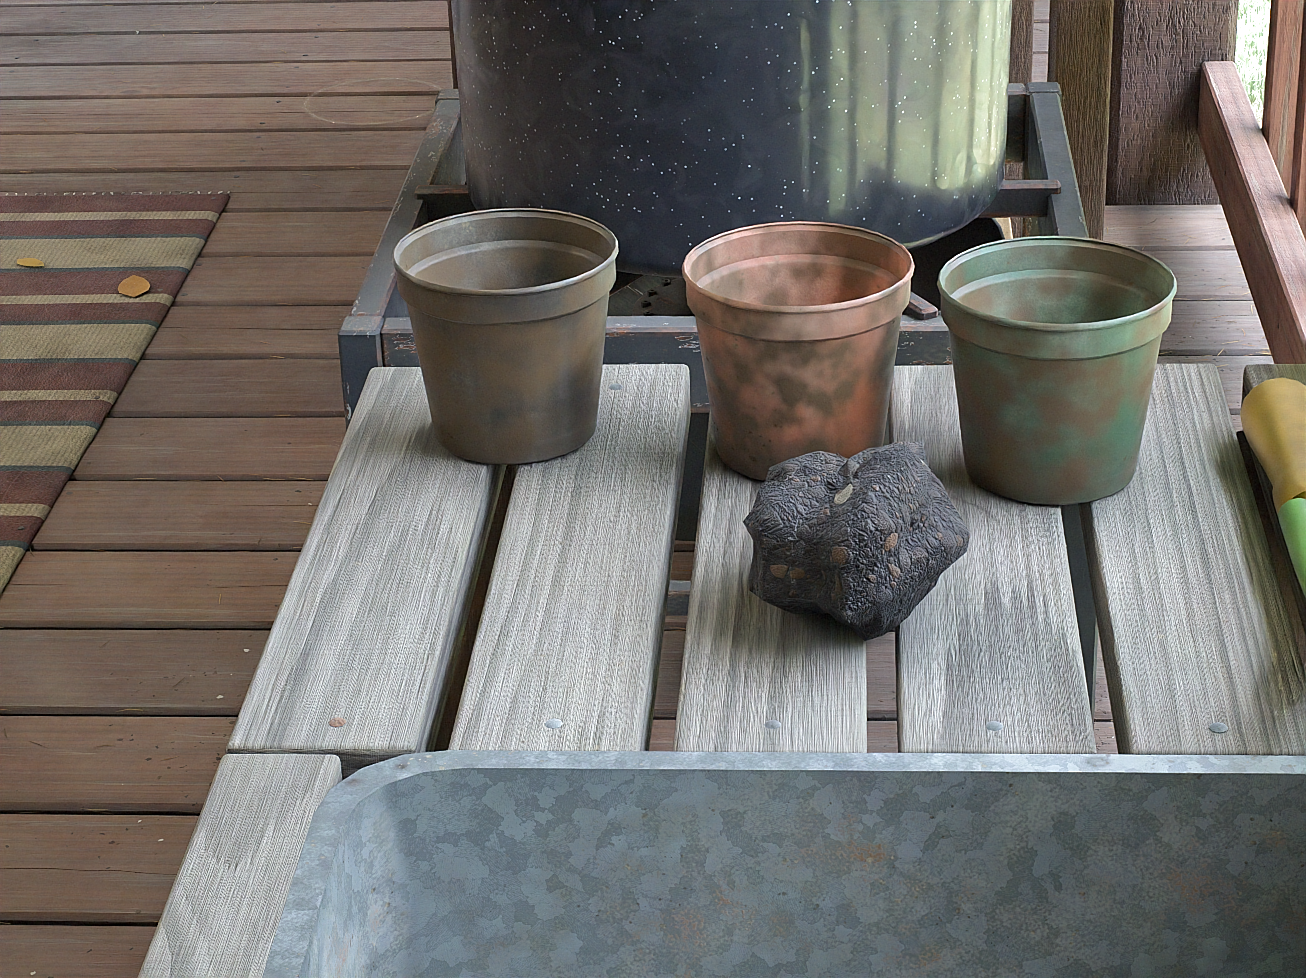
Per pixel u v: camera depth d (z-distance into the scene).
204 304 3.063
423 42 3.908
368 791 0.996
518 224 1.269
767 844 1.012
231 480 2.671
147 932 1.996
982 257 1.208
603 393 1.300
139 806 2.149
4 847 2.102
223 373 2.890
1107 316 1.213
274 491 2.635
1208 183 3.220
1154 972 1.023
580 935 1.033
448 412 1.229
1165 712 1.028
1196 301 2.975
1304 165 2.713
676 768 1.003
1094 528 1.164
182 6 4.107
